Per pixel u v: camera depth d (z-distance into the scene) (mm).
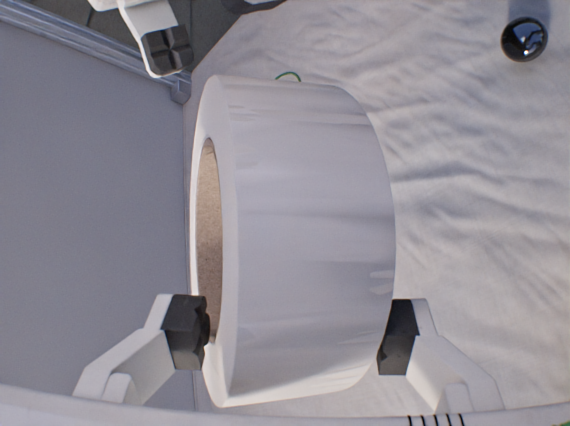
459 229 413
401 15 538
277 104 114
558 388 303
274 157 102
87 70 842
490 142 407
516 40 366
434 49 485
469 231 404
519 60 374
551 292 330
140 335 112
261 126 106
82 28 828
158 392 648
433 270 424
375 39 565
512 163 385
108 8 197
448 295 404
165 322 117
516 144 385
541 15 386
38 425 77
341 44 616
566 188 340
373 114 537
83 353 595
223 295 112
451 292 403
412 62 507
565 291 321
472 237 400
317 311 102
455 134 440
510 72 404
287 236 98
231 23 1423
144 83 943
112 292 676
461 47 456
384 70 539
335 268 102
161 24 173
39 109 723
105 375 99
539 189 359
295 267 98
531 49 358
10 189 624
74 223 682
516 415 79
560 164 348
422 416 81
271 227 97
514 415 79
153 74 174
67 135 744
